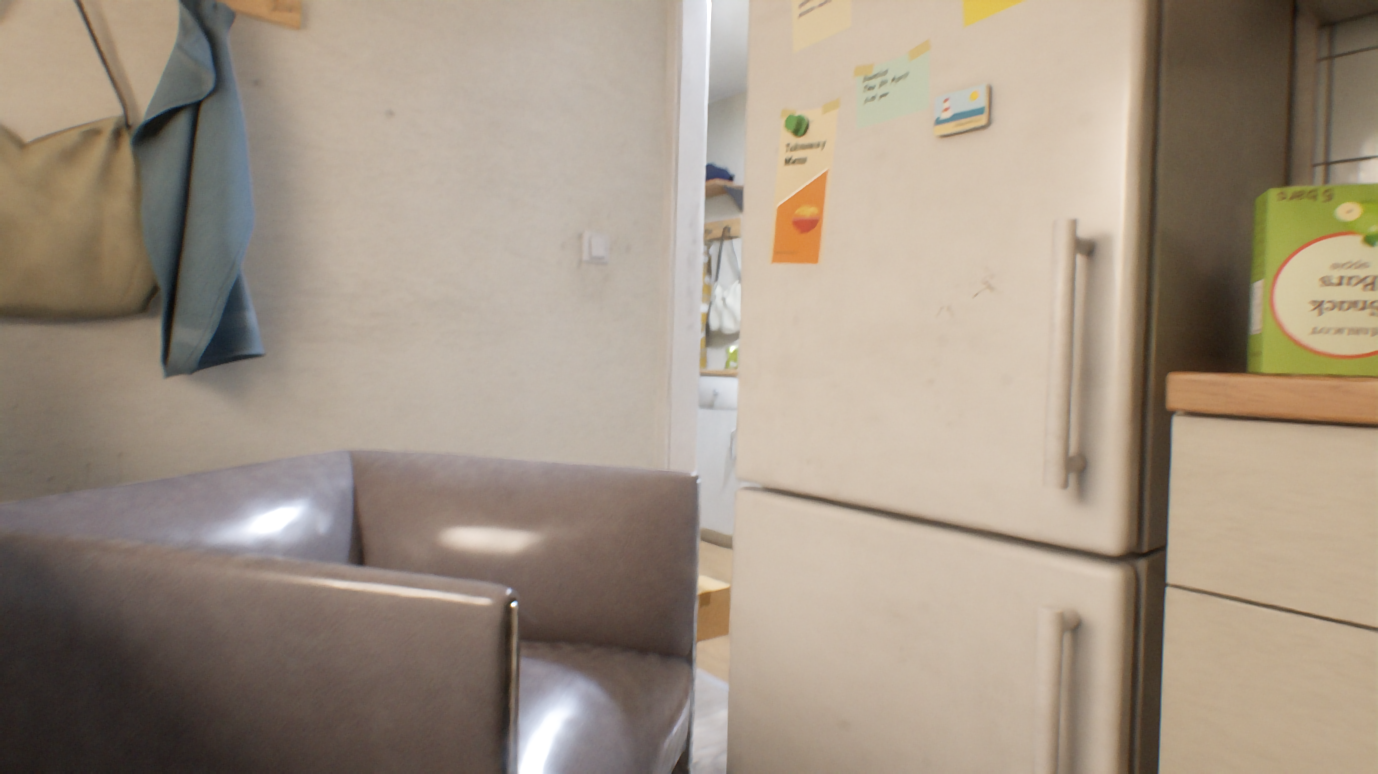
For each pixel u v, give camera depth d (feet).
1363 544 2.111
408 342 5.815
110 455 4.646
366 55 5.551
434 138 5.900
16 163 4.191
